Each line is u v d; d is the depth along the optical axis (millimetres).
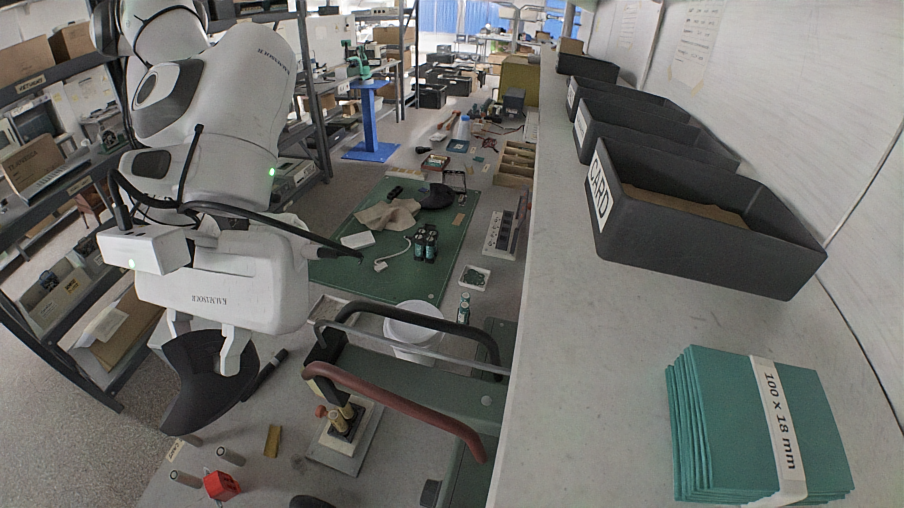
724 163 230
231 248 210
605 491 86
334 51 3183
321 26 2820
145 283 224
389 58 3707
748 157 294
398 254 757
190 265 200
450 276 714
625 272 170
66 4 1651
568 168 271
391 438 442
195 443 374
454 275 719
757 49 263
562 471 92
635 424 104
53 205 721
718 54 353
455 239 814
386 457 419
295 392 484
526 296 156
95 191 1908
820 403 79
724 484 66
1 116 1391
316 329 264
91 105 2418
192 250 202
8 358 1035
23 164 705
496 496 87
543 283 162
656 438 99
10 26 1158
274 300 198
